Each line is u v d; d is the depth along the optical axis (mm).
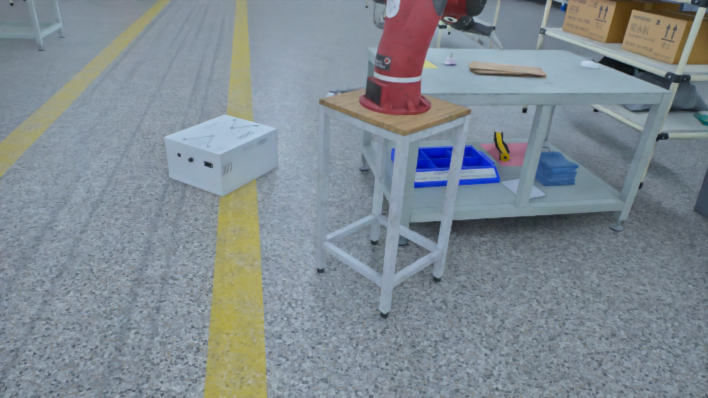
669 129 2397
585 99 1770
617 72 2071
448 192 1565
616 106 2697
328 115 1447
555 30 3127
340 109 1398
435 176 2074
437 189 2051
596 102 1785
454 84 1760
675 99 2607
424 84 1739
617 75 2022
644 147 1925
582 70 2069
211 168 2155
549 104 1752
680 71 2214
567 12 3095
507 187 2093
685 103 2611
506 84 1799
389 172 2172
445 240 1641
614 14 2730
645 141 1918
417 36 1298
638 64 2444
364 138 2420
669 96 1833
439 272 1701
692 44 2159
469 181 2096
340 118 1412
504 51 2338
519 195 1931
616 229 2102
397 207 1360
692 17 2408
